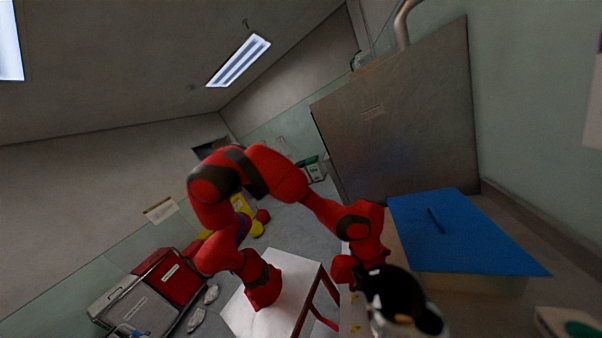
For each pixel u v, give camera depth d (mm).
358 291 502
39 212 1546
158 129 2672
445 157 633
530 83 348
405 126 627
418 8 653
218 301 1916
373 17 1272
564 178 344
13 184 1476
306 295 579
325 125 735
